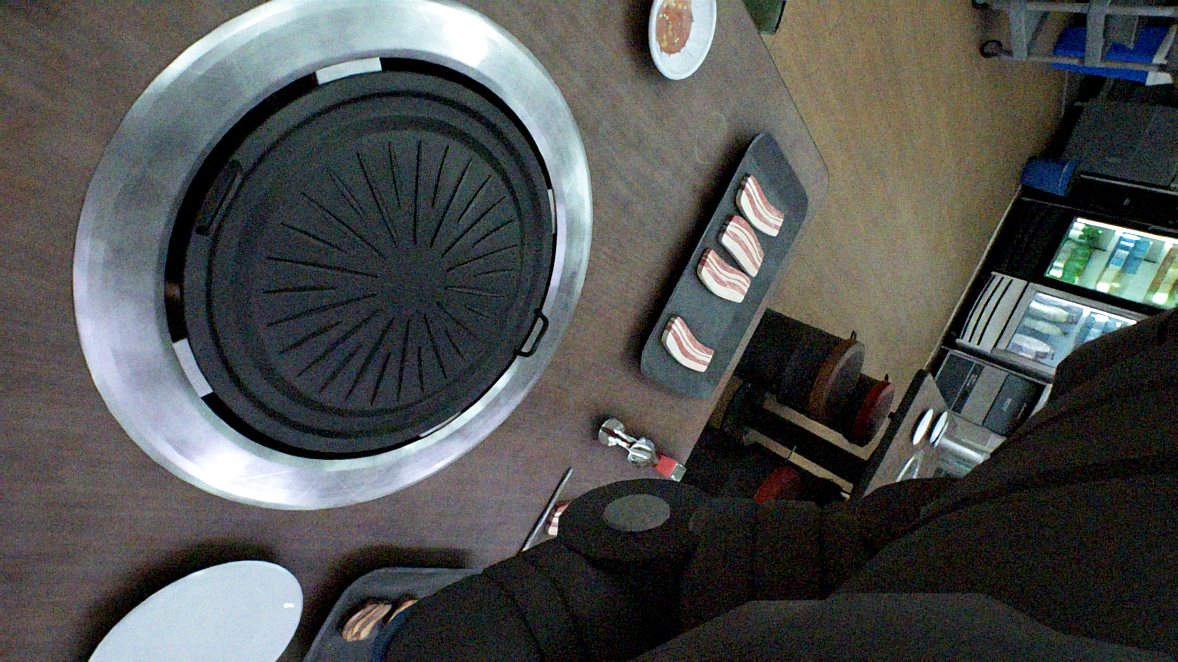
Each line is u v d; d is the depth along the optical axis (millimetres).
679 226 695
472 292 507
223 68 334
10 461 334
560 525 76
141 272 343
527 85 477
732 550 67
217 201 357
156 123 323
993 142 4203
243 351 407
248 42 338
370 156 410
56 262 317
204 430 400
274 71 352
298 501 471
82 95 300
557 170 532
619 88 551
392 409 505
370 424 502
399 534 564
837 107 2416
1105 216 4988
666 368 770
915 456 2352
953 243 4452
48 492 353
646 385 773
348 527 518
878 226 3232
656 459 755
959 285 5094
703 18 573
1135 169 5086
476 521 635
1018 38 3035
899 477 2281
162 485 396
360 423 495
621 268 649
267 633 488
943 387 5343
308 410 457
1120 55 4147
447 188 458
